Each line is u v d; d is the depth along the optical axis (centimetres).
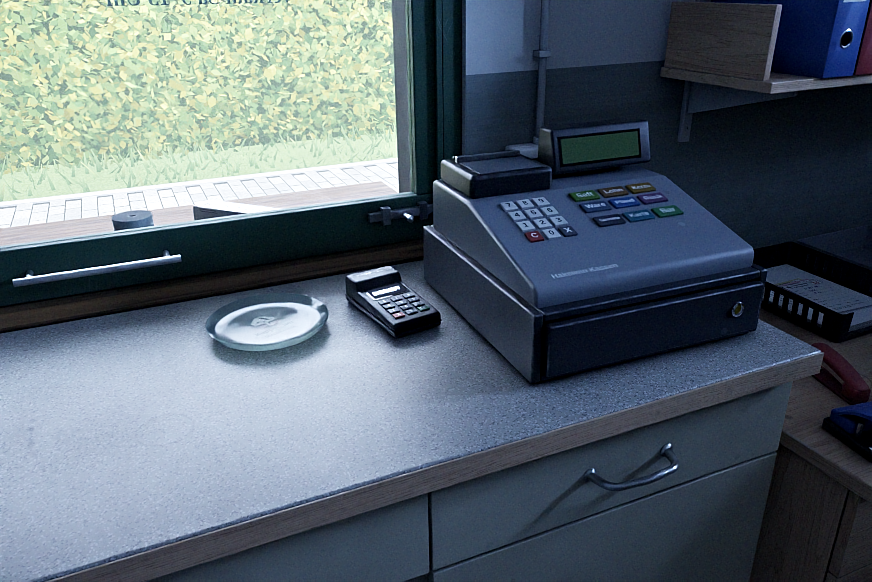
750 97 134.9
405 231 137.0
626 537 103.1
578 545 99.2
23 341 106.9
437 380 95.1
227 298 120.3
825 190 179.4
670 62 140.6
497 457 82.2
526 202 105.4
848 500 107.3
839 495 108.4
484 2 124.1
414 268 131.6
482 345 103.9
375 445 82.1
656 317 95.1
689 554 111.4
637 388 92.7
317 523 74.8
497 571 94.1
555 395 91.3
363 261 131.8
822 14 121.4
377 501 77.2
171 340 106.6
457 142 133.3
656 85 145.9
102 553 67.3
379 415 87.6
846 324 139.3
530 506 92.1
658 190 112.7
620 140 116.6
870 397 123.1
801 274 168.9
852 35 122.4
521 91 133.6
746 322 102.3
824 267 170.6
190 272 122.6
